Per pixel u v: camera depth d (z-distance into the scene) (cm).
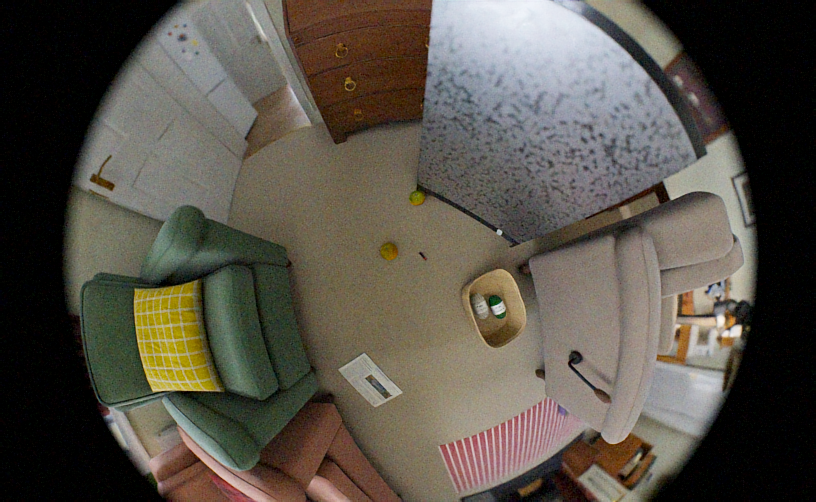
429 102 30.2
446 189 63.7
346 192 79.6
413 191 74.2
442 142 41.9
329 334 66.3
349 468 28.2
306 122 93.9
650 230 12.7
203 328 21.3
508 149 31.8
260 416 18.8
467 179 51.6
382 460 49.7
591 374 25.5
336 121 69.2
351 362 63.4
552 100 14.3
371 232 75.6
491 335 64.1
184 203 36.1
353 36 24.6
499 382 62.2
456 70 19.0
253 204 78.8
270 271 48.2
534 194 38.9
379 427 56.4
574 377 33.0
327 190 79.9
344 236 75.1
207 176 51.6
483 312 62.7
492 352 65.7
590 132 13.7
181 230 13.6
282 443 20.1
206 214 55.1
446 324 68.4
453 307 69.8
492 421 56.7
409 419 58.1
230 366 22.0
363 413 58.2
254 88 93.9
